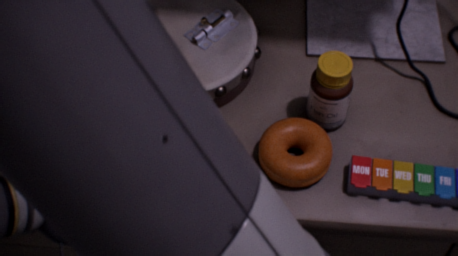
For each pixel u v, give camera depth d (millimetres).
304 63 975
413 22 1014
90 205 265
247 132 905
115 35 244
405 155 885
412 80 958
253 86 950
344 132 906
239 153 307
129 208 268
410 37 997
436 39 995
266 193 321
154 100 259
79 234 280
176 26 945
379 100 937
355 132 906
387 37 996
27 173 257
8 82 229
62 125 242
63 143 246
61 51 231
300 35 1006
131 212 269
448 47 995
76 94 239
